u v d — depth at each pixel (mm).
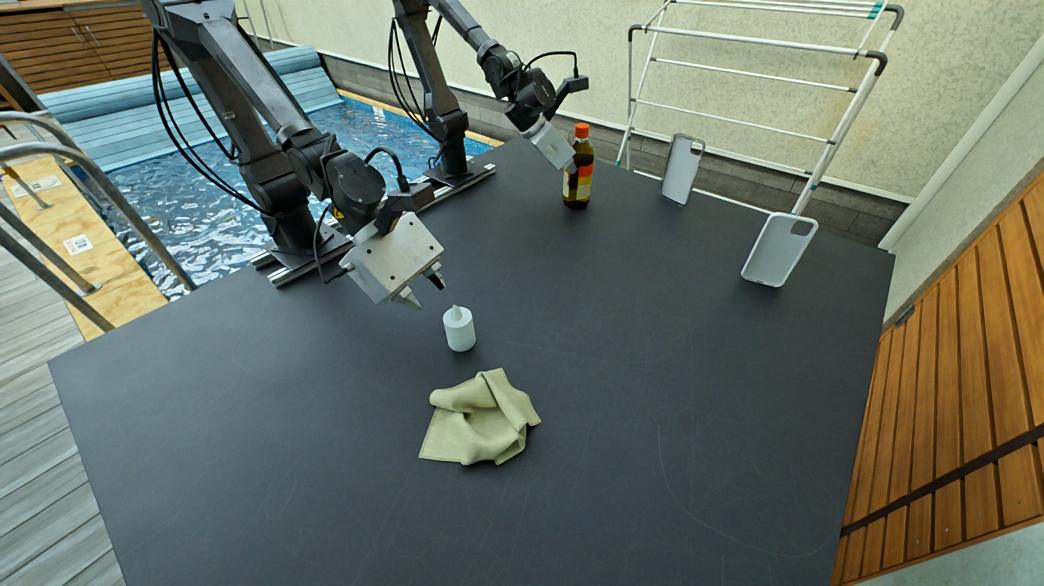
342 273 515
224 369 596
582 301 698
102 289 1934
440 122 893
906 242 1762
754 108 1976
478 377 545
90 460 494
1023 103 1335
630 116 2056
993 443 748
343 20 3630
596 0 2163
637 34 2127
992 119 1504
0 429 1390
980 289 1064
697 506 449
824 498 454
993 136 1436
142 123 3285
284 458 494
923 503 836
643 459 489
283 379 581
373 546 422
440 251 608
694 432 515
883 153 1761
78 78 3782
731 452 495
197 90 3521
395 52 3424
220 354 617
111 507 453
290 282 742
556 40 2436
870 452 1160
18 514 1185
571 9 2275
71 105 2986
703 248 810
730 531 430
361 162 499
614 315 672
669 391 561
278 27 4418
